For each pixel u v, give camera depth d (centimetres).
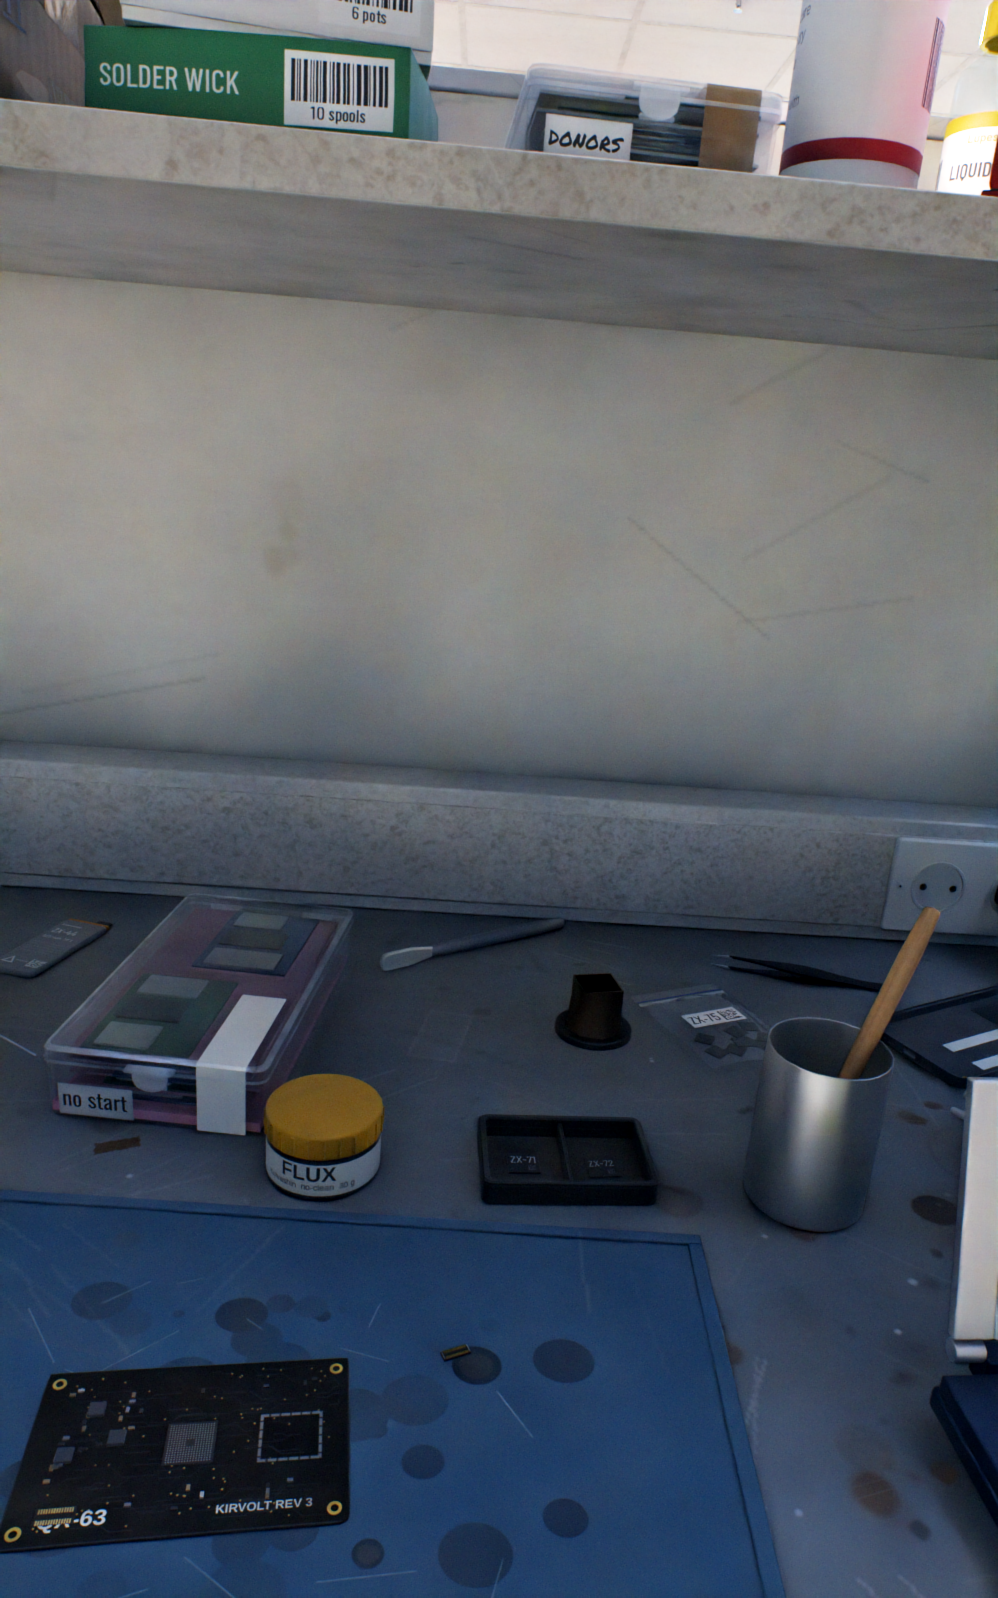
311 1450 32.9
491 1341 37.8
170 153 39.1
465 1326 38.3
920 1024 63.5
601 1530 31.3
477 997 62.8
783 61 395.0
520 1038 58.7
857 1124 43.5
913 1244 44.9
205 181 39.4
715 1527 31.7
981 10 342.8
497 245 45.8
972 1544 32.2
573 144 41.6
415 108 42.8
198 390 67.9
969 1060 59.9
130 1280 39.2
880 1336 39.8
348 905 73.6
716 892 73.7
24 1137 47.0
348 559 71.4
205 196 41.1
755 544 71.8
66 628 72.3
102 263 59.1
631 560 72.0
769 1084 45.0
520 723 75.2
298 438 69.0
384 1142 48.8
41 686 73.5
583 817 71.8
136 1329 37.0
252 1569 29.5
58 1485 31.2
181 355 67.2
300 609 72.4
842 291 49.6
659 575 72.3
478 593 72.4
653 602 72.9
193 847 71.7
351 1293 39.4
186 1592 28.7
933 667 74.8
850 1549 31.7
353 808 71.2
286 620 72.6
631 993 64.9
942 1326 40.6
